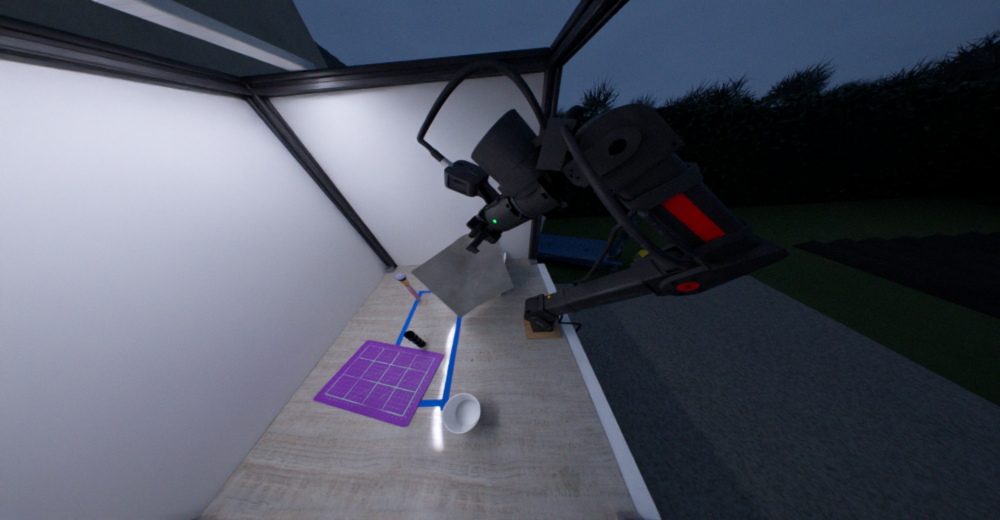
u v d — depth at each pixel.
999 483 0.678
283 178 0.438
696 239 0.210
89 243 0.223
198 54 0.361
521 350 0.467
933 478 0.696
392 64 0.347
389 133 0.451
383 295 0.677
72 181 0.217
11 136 0.191
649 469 0.761
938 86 1.940
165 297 0.270
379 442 0.338
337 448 0.335
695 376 1.031
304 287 0.461
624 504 0.264
